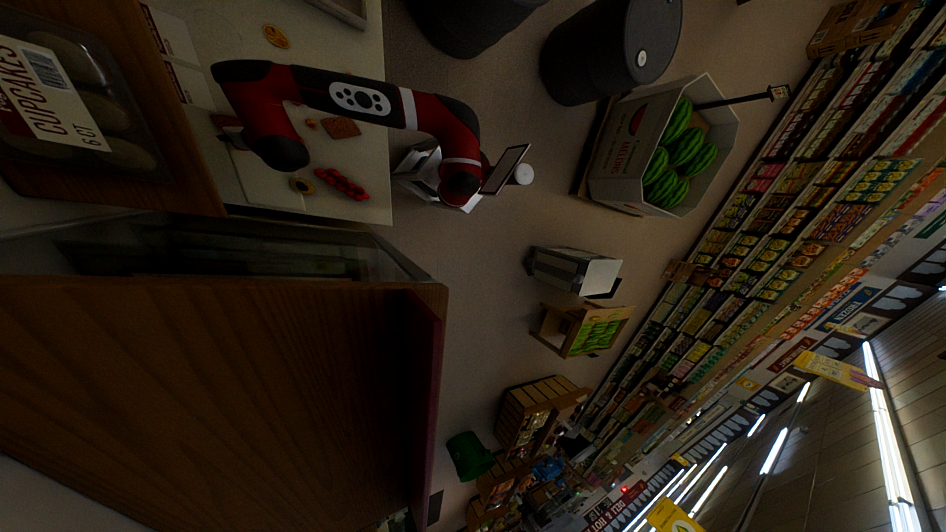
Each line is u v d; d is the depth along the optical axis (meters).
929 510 1.803
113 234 0.588
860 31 2.638
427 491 0.771
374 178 0.974
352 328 0.508
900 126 2.809
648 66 1.424
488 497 5.263
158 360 0.379
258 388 0.484
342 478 0.799
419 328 0.451
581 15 1.392
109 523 0.476
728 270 4.313
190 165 0.512
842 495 2.638
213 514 0.616
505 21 1.108
